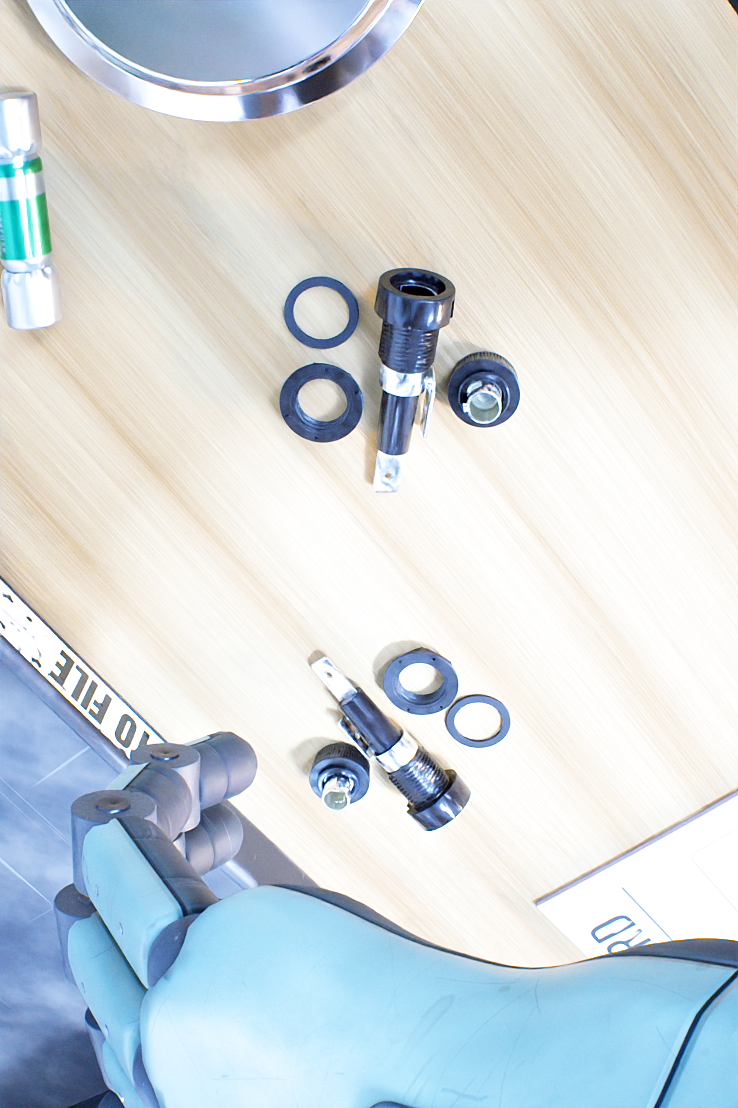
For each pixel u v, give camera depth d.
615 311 0.274
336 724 0.336
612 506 0.297
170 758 0.242
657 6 0.241
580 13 0.243
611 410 0.285
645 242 0.265
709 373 0.278
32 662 0.315
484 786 0.341
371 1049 0.151
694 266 0.267
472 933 0.369
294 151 0.264
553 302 0.275
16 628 0.316
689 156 0.255
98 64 0.241
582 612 0.312
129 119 0.264
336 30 0.228
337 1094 0.151
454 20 0.247
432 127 0.259
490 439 0.292
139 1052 0.183
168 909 0.182
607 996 0.141
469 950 0.373
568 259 0.269
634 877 0.349
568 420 0.288
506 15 0.245
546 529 0.302
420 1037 0.149
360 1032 0.152
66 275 0.283
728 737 0.326
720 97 0.248
